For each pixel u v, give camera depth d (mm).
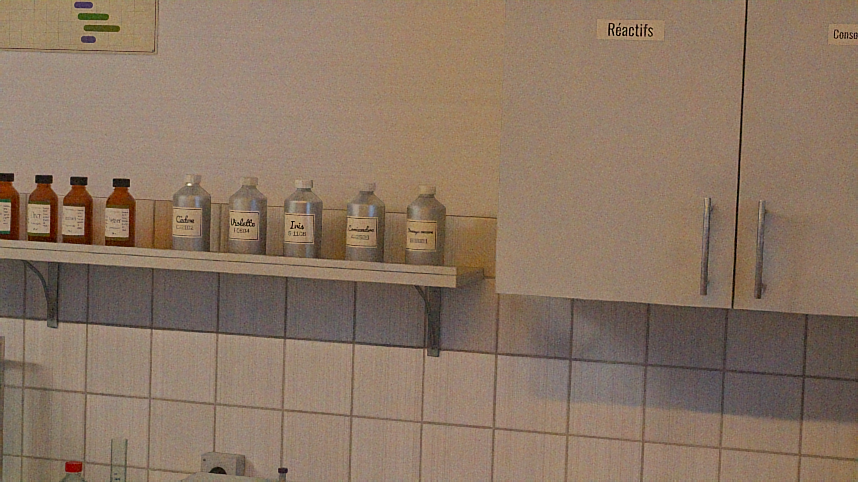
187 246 3652
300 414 3746
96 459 3889
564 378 3579
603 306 3548
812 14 3104
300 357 3739
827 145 3110
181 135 3787
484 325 3620
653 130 3195
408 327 3667
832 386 3429
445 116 3619
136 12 3798
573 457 3583
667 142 3189
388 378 3686
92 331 3874
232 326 3779
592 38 3217
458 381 3643
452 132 3616
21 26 3878
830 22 3096
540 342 3589
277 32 3712
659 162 3195
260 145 3737
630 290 3223
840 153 3104
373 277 3469
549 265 3264
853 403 3419
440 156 3626
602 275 3237
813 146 3116
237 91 3745
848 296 3114
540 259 3268
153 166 3810
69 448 3906
